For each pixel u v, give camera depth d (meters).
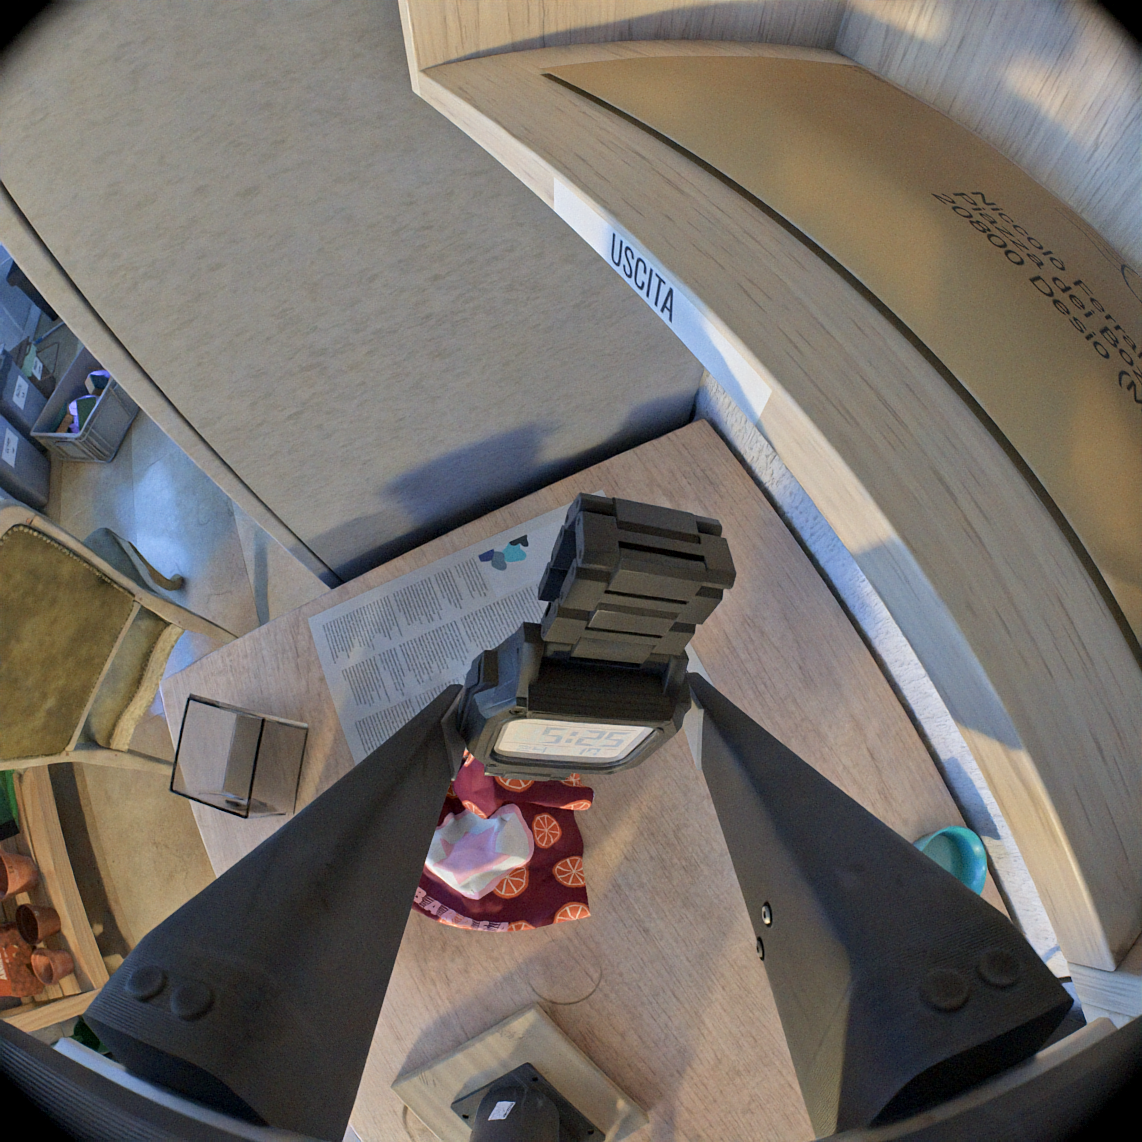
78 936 0.761
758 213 0.096
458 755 0.111
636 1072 0.299
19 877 0.724
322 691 0.416
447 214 0.232
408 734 0.095
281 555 1.387
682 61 0.119
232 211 0.170
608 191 0.097
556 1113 0.263
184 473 1.493
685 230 0.091
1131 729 0.054
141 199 0.140
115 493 1.465
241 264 0.195
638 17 0.146
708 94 0.107
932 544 0.066
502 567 0.462
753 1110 0.279
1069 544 0.067
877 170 0.092
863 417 0.074
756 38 0.168
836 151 0.095
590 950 0.343
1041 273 0.080
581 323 0.356
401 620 0.441
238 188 0.163
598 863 0.370
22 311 1.781
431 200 0.220
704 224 0.093
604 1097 0.279
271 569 1.370
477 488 0.478
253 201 0.172
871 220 0.087
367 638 0.434
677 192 0.098
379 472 0.386
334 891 0.051
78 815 1.049
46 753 0.630
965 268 0.080
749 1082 0.291
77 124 0.097
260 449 0.299
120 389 1.492
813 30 0.168
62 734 0.669
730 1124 0.274
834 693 0.423
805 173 0.093
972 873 0.340
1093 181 0.116
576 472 0.546
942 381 0.079
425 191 0.214
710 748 0.096
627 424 0.512
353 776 0.077
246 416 0.272
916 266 0.082
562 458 0.508
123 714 0.857
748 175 0.097
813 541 0.471
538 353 0.363
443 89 0.127
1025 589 0.064
